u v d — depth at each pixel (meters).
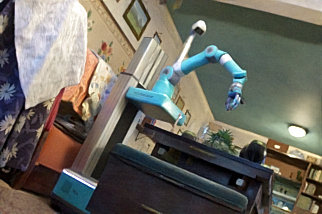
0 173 1.298
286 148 6.340
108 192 1.081
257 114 5.920
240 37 3.985
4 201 1.388
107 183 1.093
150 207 1.036
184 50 2.435
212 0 3.576
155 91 2.102
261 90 5.001
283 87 4.595
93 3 2.999
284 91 4.686
